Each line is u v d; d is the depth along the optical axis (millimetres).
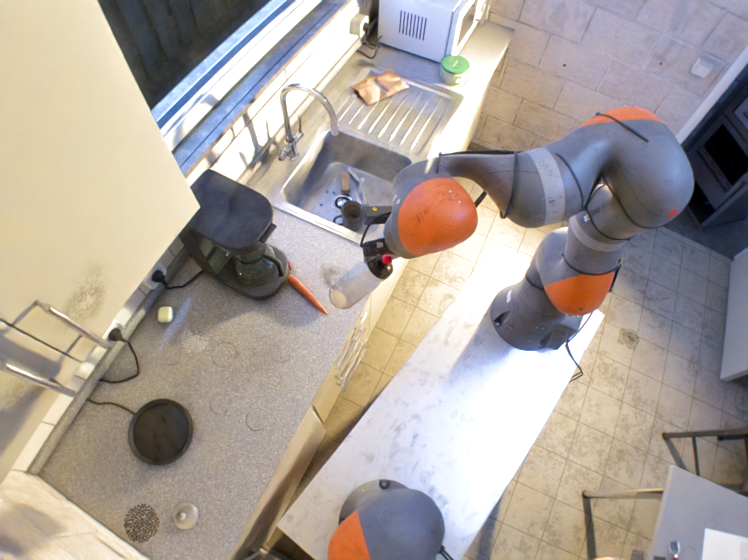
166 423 1149
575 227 914
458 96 1776
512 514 1906
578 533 1872
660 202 674
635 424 2104
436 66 1860
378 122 1695
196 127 1263
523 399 1317
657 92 1938
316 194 1731
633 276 2486
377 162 1711
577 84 2123
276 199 1505
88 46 468
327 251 1425
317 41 1582
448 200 682
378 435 1254
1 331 515
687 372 2235
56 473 1082
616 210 765
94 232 611
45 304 535
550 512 1912
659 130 682
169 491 1087
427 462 1226
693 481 1301
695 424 2109
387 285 1936
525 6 1907
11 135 428
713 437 2079
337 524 1143
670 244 2603
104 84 516
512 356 1376
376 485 1143
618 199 743
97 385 1197
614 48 1871
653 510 1919
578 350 1393
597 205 833
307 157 1604
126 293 736
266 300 1341
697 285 2481
